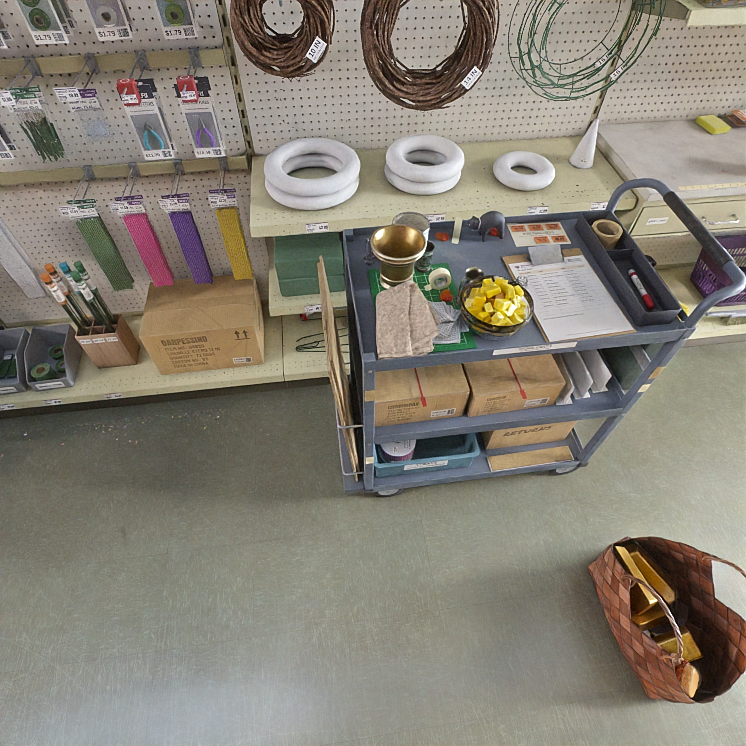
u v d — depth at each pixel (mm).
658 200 1480
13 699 1418
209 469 1871
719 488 1838
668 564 1570
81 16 1270
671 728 1389
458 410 1383
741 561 1675
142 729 1379
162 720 1392
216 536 1715
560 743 1367
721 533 1734
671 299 1155
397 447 1654
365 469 1500
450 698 1431
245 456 1905
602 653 1504
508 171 1514
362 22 1194
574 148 1687
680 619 1546
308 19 1116
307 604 1584
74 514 1758
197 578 1629
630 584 1488
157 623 1545
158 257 1660
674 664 1367
